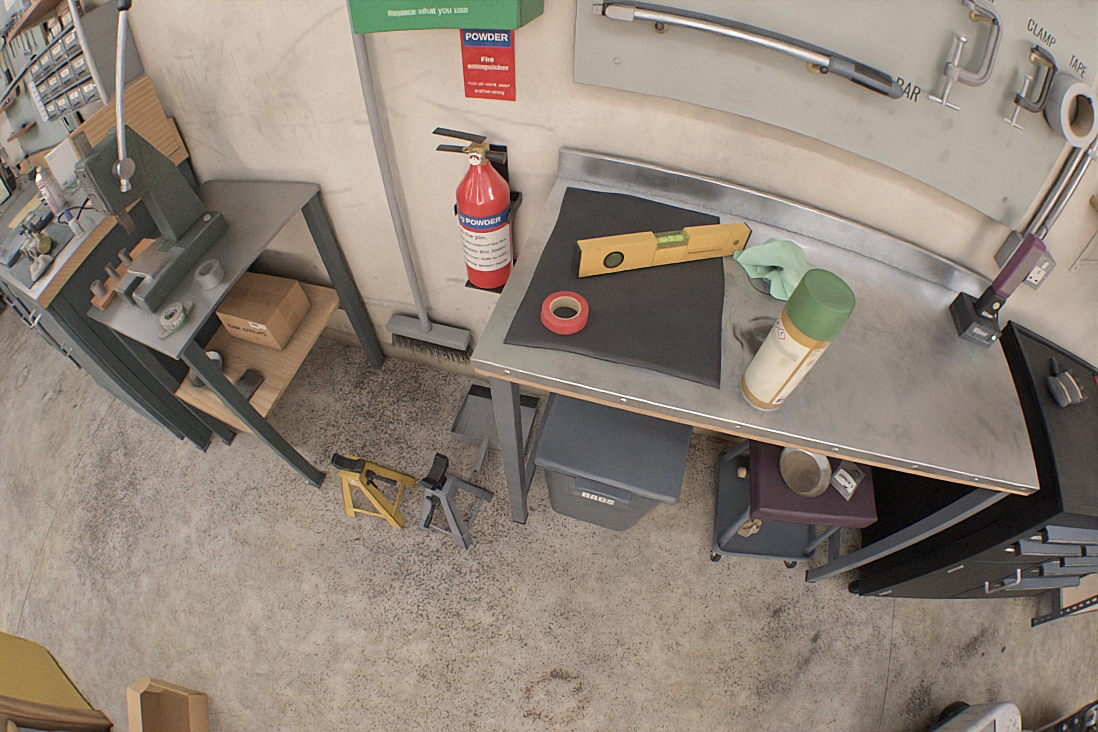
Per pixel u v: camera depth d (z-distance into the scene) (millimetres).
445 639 1074
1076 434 478
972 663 858
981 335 588
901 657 947
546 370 567
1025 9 237
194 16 636
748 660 1022
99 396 1460
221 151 989
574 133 765
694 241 650
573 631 1098
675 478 899
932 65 407
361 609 1106
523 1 501
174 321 710
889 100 487
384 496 1316
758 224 762
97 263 798
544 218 746
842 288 397
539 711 962
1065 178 387
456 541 1219
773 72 536
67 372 1527
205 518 1213
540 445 943
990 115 406
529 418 1484
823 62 469
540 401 1527
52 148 1102
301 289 1227
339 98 802
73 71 588
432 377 1576
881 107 502
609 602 1146
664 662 1038
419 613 1113
